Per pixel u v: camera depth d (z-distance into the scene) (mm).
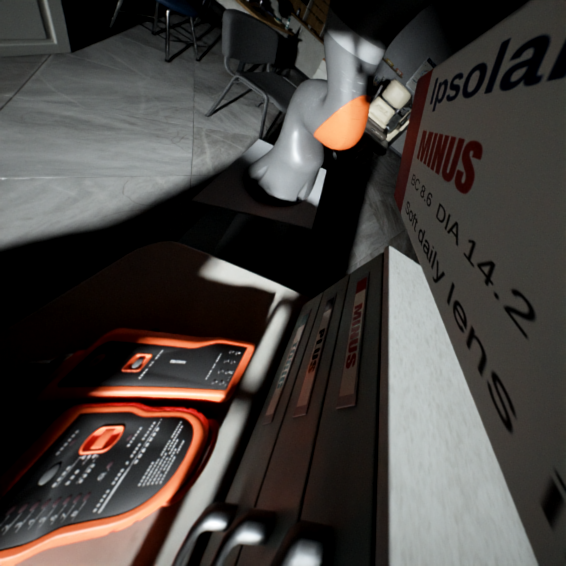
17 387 182
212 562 126
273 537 135
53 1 942
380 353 142
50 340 198
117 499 167
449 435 130
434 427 126
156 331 218
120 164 853
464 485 120
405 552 92
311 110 407
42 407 182
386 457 105
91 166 800
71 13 1252
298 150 489
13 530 151
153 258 260
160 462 181
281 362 254
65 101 908
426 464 113
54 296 587
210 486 200
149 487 175
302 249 1079
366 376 139
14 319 546
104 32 1293
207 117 1304
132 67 1229
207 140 1179
